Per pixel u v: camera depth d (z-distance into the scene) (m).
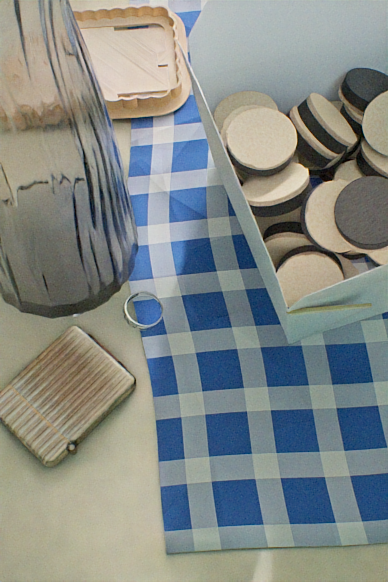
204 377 0.427
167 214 0.469
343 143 0.425
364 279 0.354
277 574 0.388
